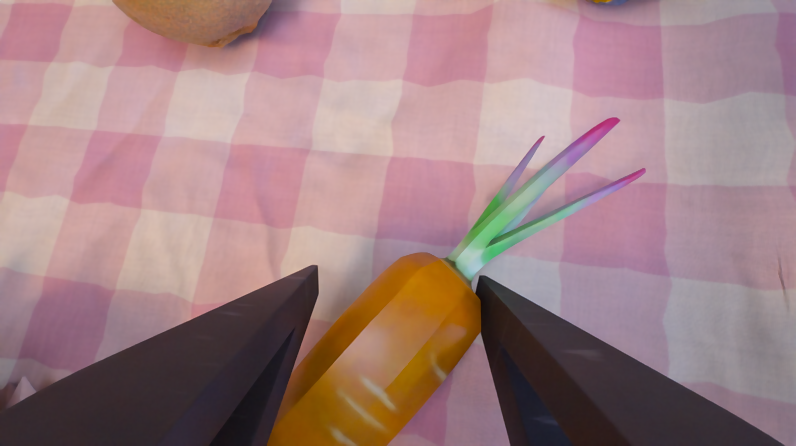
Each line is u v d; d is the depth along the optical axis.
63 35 0.156
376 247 0.120
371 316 0.088
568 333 0.072
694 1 0.125
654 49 0.125
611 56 0.125
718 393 0.099
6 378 0.123
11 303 0.130
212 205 0.130
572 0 0.127
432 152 0.125
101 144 0.141
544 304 0.110
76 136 0.143
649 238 0.111
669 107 0.119
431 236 0.119
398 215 0.122
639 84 0.123
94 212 0.135
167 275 0.126
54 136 0.145
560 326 0.075
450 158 0.124
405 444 0.106
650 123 0.119
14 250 0.135
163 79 0.145
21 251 0.134
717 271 0.106
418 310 0.087
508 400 0.082
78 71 0.151
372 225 0.122
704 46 0.121
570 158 0.095
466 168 0.122
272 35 0.144
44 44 0.156
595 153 0.119
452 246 0.117
